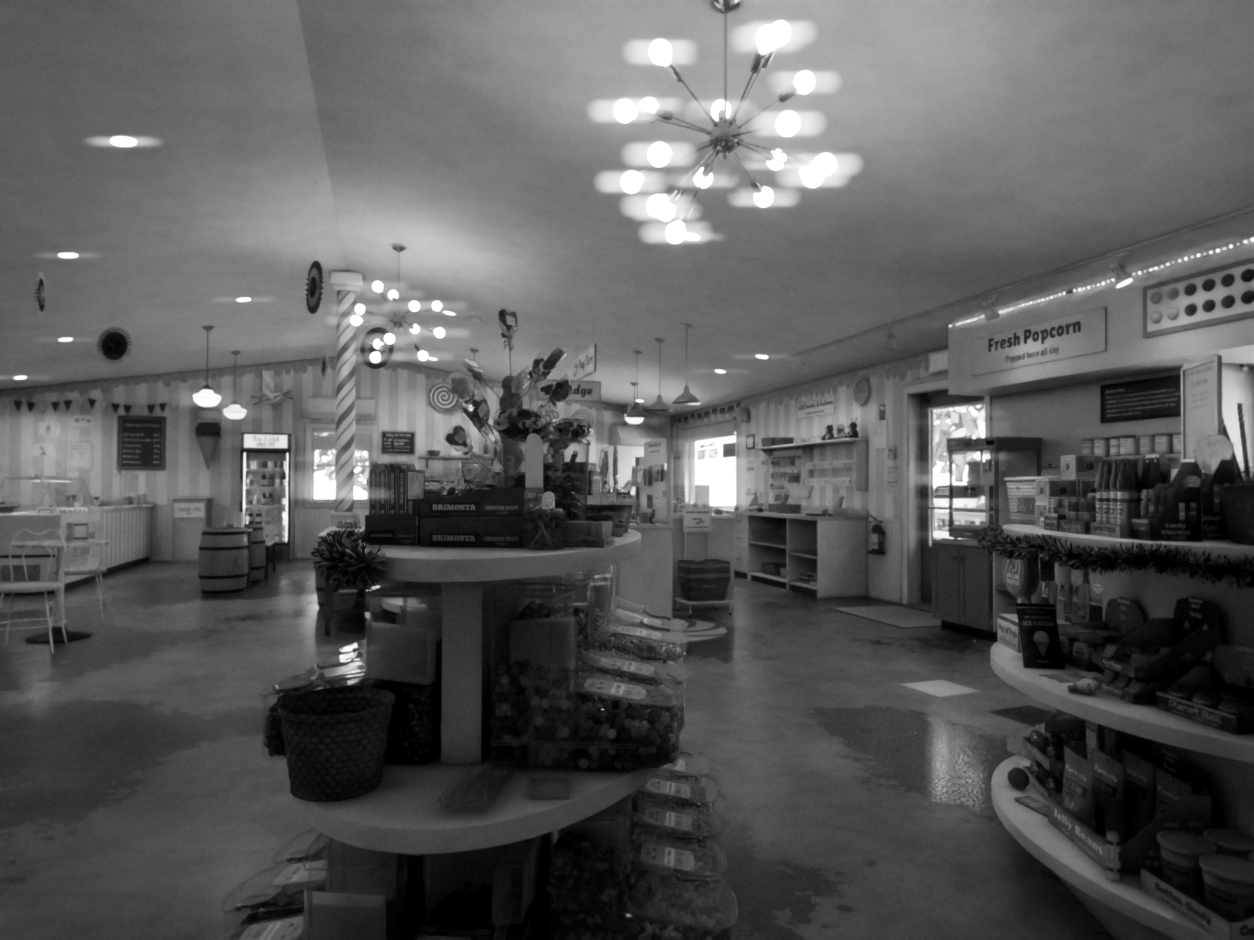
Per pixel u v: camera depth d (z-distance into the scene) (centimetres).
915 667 532.6
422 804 134.6
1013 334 620.0
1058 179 419.7
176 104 443.2
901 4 307.5
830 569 869.5
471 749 153.8
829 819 287.1
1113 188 420.2
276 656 557.3
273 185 576.0
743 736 382.7
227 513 1277.8
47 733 382.1
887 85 360.9
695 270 654.2
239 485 1284.1
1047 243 499.3
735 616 740.9
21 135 452.3
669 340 908.6
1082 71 330.2
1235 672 191.6
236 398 1284.7
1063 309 575.5
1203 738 175.0
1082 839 214.3
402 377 1359.4
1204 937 174.8
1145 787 219.1
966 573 642.2
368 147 514.4
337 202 625.7
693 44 353.0
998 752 361.2
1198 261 479.9
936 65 341.2
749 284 668.2
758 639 628.6
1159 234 463.9
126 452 1237.9
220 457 1276.7
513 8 347.4
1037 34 312.4
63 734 380.7
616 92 402.3
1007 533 251.3
